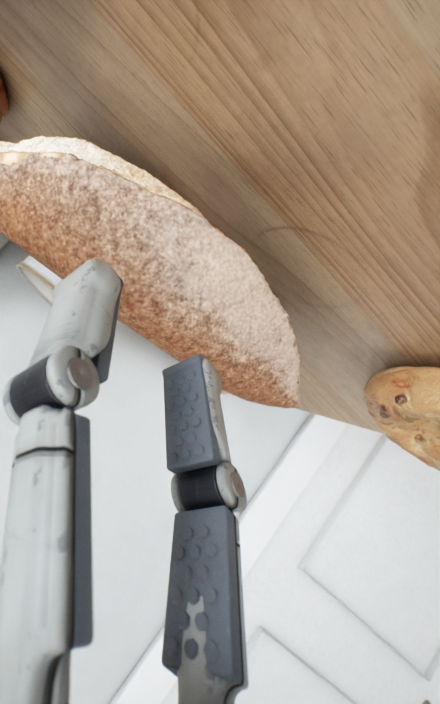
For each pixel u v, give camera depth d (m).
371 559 0.627
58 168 0.163
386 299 0.164
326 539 0.605
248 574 0.567
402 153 0.112
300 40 0.107
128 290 0.164
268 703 0.572
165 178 0.207
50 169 0.164
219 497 0.083
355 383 0.240
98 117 0.205
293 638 0.586
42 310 0.490
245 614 0.564
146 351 0.527
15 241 0.184
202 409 0.097
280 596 0.581
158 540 0.527
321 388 0.281
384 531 0.635
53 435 0.055
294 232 0.170
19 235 0.176
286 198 0.158
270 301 0.180
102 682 0.504
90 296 0.078
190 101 0.152
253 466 0.568
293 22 0.105
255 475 0.569
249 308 0.178
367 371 0.220
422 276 0.142
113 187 0.159
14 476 0.056
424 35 0.089
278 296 0.222
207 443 0.090
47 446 0.054
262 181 0.160
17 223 0.173
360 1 0.092
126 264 0.161
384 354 0.196
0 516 0.473
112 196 0.159
